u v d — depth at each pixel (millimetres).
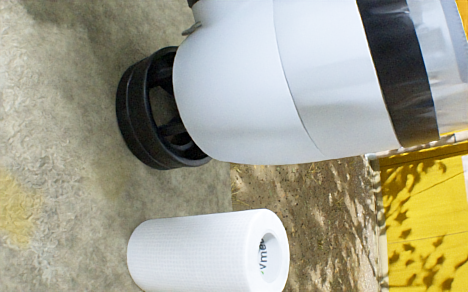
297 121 145
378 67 120
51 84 166
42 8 165
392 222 3953
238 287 151
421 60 112
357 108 131
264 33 141
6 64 144
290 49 135
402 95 121
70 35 180
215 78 155
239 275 149
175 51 215
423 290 3566
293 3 137
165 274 171
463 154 3613
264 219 167
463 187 3551
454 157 3669
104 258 175
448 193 3642
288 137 152
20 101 149
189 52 170
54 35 171
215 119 163
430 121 126
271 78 141
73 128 175
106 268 174
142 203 206
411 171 3937
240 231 157
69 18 180
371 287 3469
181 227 177
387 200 4037
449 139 3552
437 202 3697
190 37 179
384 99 127
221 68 153
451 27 105
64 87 173
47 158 158
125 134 199
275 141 156
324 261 2396
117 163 196
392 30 114
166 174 228
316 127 143
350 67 125
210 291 161
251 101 149
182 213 234
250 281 148
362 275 3209
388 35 115
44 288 141
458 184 3589
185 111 173
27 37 156
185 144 224
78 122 178
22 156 146
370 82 124
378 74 121
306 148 156
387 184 4073
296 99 139
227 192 281
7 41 145
